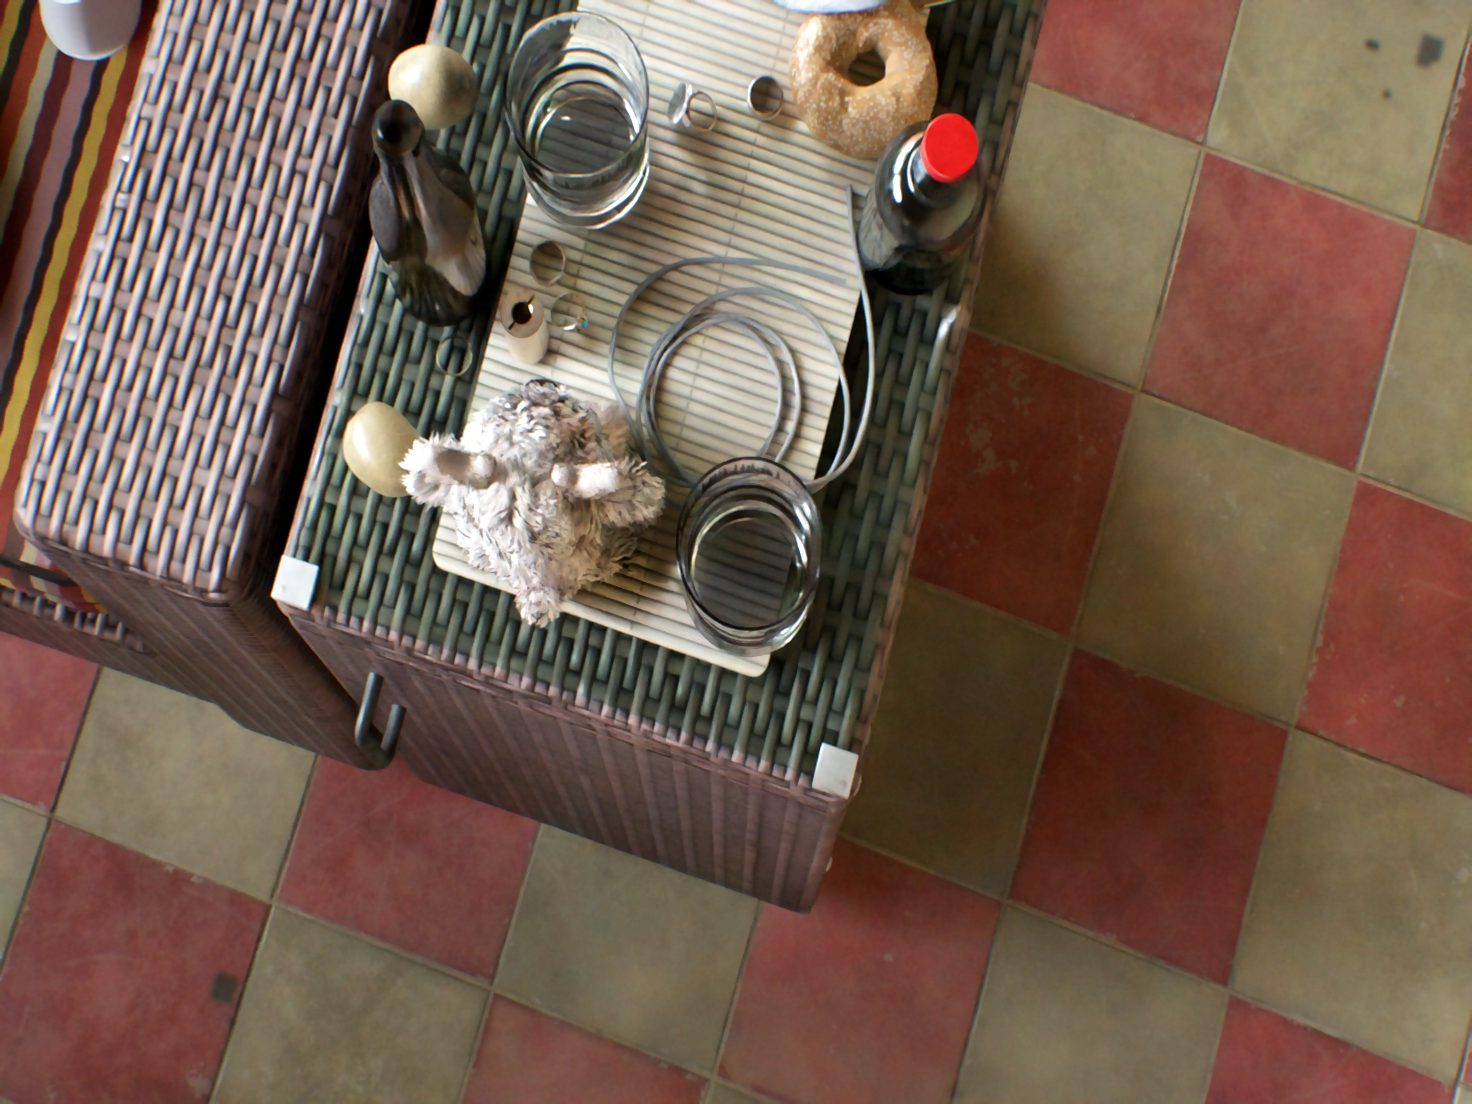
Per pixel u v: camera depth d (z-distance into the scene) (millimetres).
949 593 2329
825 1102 2258
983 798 2299
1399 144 2393
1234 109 2398
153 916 2281
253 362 1585
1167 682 2317
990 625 2323
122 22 1954
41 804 2295
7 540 1925
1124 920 2283
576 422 1418
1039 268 2374
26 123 1960
